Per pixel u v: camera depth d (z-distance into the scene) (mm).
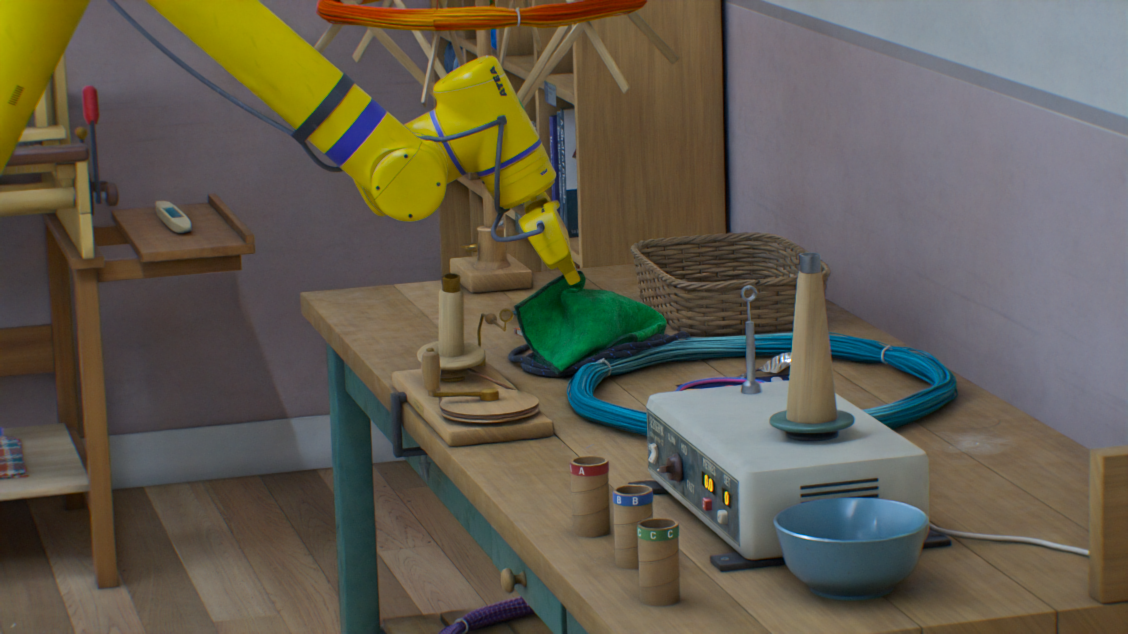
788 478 3310
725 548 3411
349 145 4023
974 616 3148
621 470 3744
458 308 4099
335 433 4823
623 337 4214
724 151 5499
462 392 3922
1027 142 4176
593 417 3948
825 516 3312
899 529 3288
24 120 4178
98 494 5836
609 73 5379
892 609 3179
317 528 6232
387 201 4030
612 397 4104
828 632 3113
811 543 3178
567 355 4203
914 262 4631
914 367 4140
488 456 3828
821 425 3391
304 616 5669
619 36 5370
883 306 4778
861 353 4233
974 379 4439
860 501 3314
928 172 4542
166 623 5656
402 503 6393
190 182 6483
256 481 6599
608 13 4597
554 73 5655
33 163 5618
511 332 4510
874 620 3146
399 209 4032
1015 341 4279
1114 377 3970
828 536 3312
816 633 3111
